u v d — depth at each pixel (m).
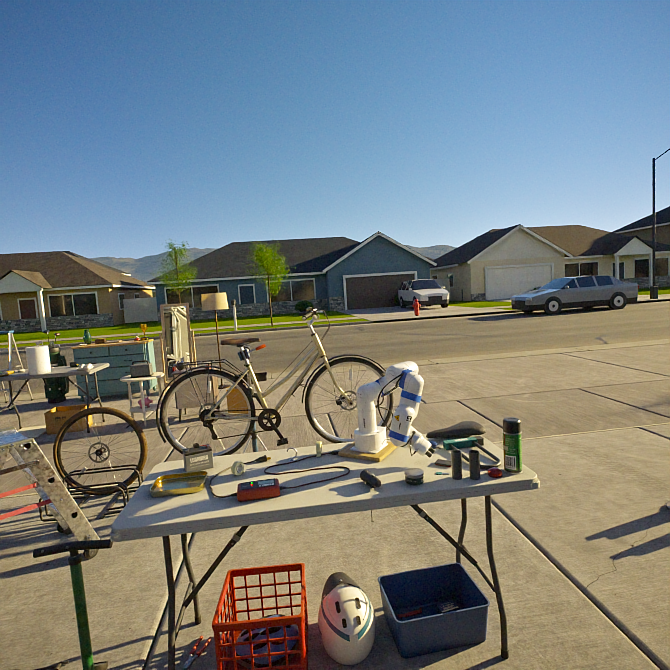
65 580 2.438
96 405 6.696
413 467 1.797
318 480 1.733
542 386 6.070
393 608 2.039
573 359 7.867
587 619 1.921
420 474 1.634
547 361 7.840
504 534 2.603
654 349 8.331
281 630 1.799
